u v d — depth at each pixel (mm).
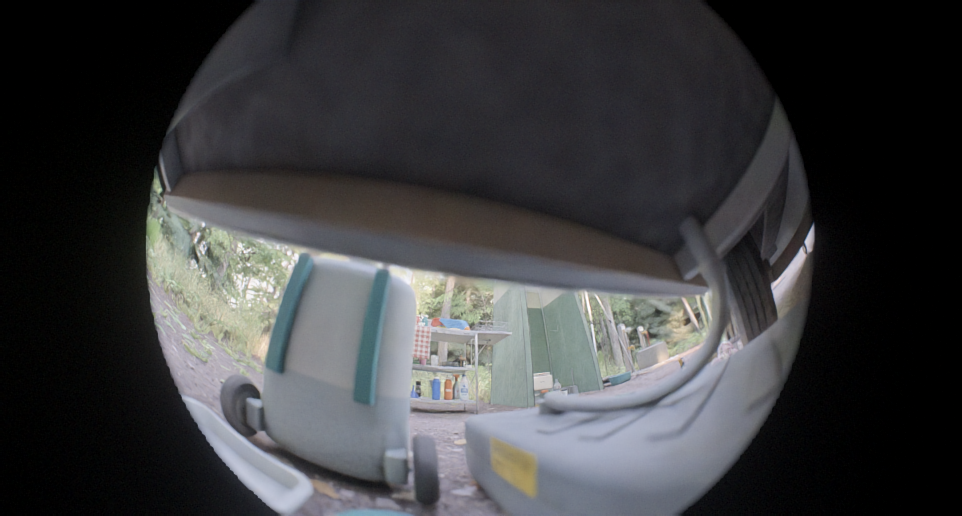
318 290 337
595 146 125
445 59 83
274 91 66
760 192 72
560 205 171
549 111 108
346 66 74
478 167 143
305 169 127
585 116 108
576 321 2572
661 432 68
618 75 80
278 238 119
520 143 128
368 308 336
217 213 82
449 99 103
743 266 216
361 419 232
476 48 78
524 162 139
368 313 330
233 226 100
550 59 81
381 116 107
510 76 92
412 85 93
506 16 61
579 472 80
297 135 101
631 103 93
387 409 266
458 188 157
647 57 62
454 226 143
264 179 112
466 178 150
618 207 170
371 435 220
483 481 196
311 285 336
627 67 74
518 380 1921
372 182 147
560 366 2647
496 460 189
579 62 79
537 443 159
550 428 203
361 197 134
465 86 97
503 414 415
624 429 120
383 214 131
